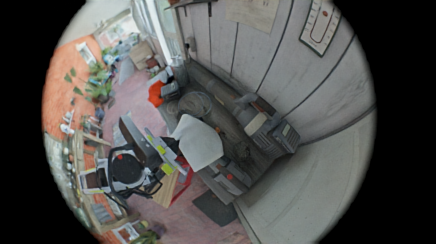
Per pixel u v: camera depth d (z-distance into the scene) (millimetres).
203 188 953
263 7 125
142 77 1944
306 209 56
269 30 180
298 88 226
